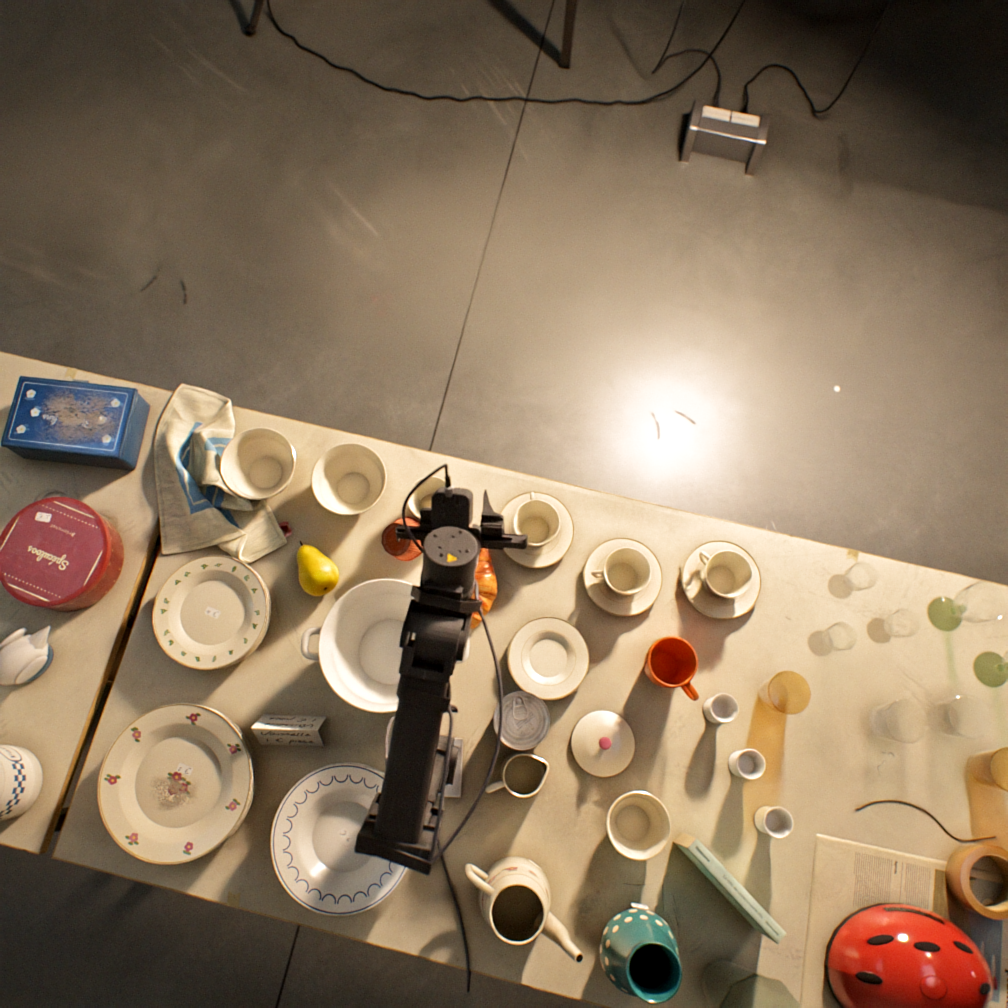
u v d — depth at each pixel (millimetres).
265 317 2497
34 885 2092
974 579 1545
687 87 2711
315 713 1481
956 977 1280
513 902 1397
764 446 2394
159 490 1582
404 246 2560
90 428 1539
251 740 1469
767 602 1533
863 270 2540
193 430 1615
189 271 2536
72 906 2080
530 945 1385
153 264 2542
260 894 1405
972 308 2508
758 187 2615
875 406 2426
